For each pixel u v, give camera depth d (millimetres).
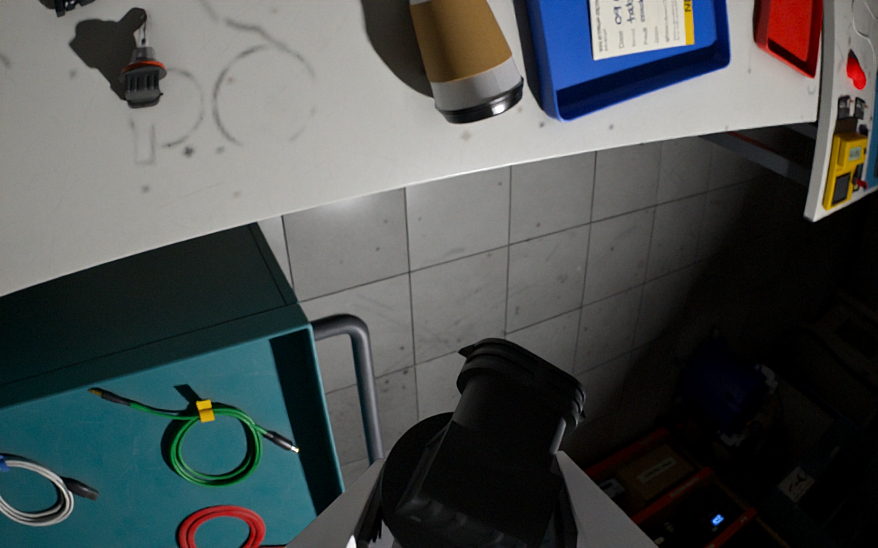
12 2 240
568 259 1723
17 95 274
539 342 1829
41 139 297
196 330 437
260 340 427
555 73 454
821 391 2884
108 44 295
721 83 558
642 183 1734
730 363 2168
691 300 2172
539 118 470
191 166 361
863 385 2529
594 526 78
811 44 611
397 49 390
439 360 1664
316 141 395
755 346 2741
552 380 99
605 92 485
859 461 2082
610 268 1834
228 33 332
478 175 1445
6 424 373
